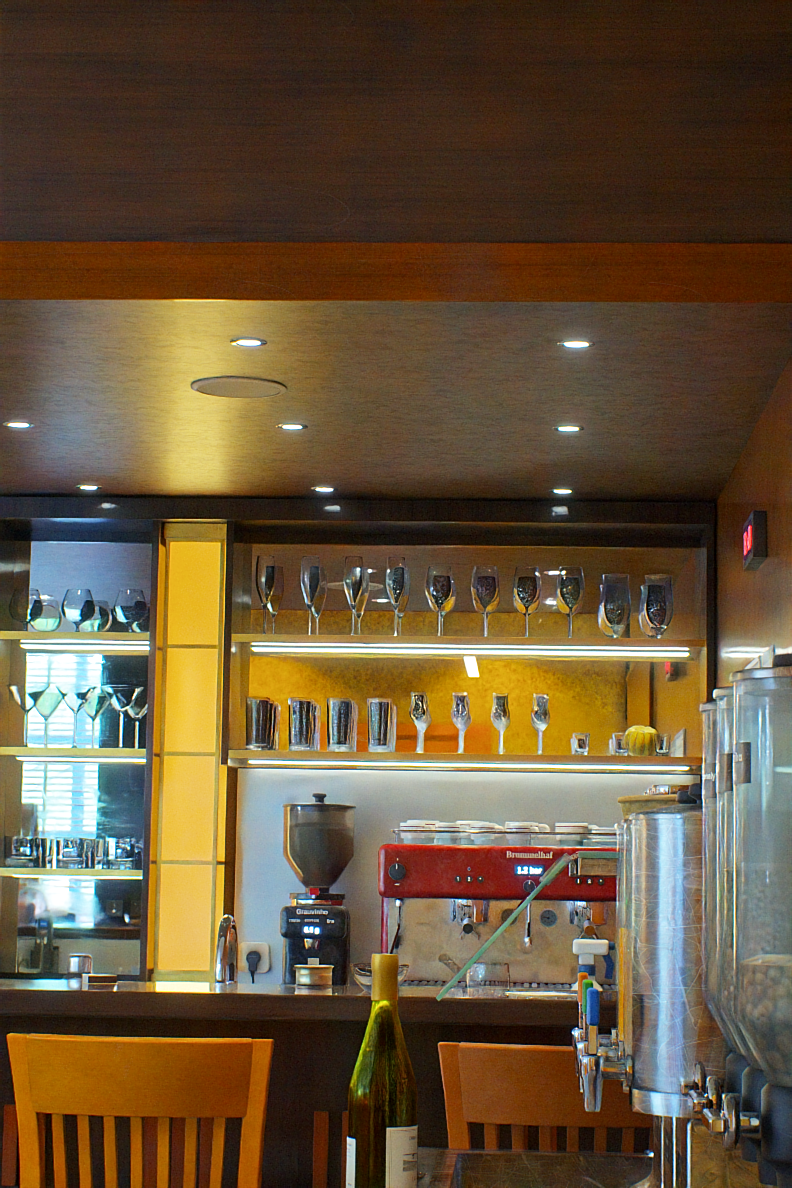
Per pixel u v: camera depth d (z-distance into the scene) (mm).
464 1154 3511
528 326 4443
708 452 5708
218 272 4266
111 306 4344
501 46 4299
